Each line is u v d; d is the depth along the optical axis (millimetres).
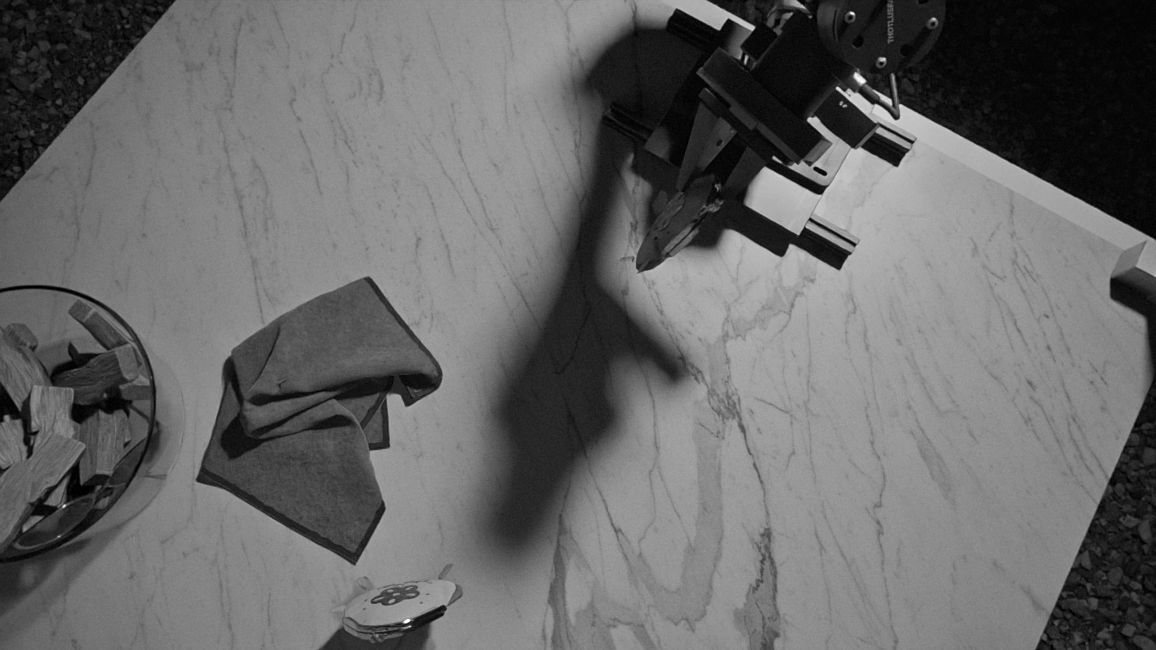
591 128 846
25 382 689
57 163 824
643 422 769
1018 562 743
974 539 747
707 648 719
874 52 458
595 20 878
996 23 1715
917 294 806
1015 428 774
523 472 755
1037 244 822
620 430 767
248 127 838
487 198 824
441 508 745
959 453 767
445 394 772
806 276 809
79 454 660
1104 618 1416
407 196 823
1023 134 1645
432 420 766
